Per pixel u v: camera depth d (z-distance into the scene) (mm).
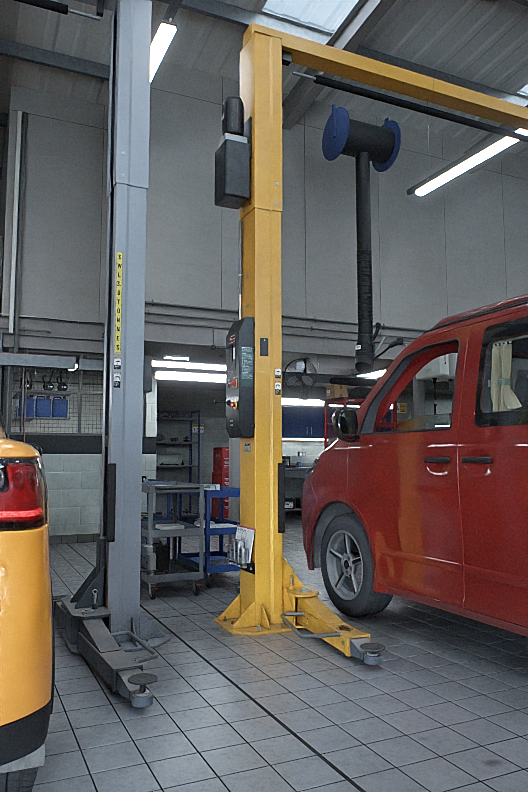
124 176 3899
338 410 4094
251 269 4294
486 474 3139
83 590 3802
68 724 2568
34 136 8287
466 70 8344
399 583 3761
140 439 3818
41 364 7970
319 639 3780
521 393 3306
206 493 5296
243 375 4146
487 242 9951
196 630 3985
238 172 4268
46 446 8043
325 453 4606
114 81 4220
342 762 2245
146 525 5575
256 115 4338
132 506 3762
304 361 8872
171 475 11110
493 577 3092
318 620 3725
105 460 3971
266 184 4323
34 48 7567
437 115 5187
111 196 4090
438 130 9634
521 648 3587
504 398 3172
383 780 2118
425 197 9507
